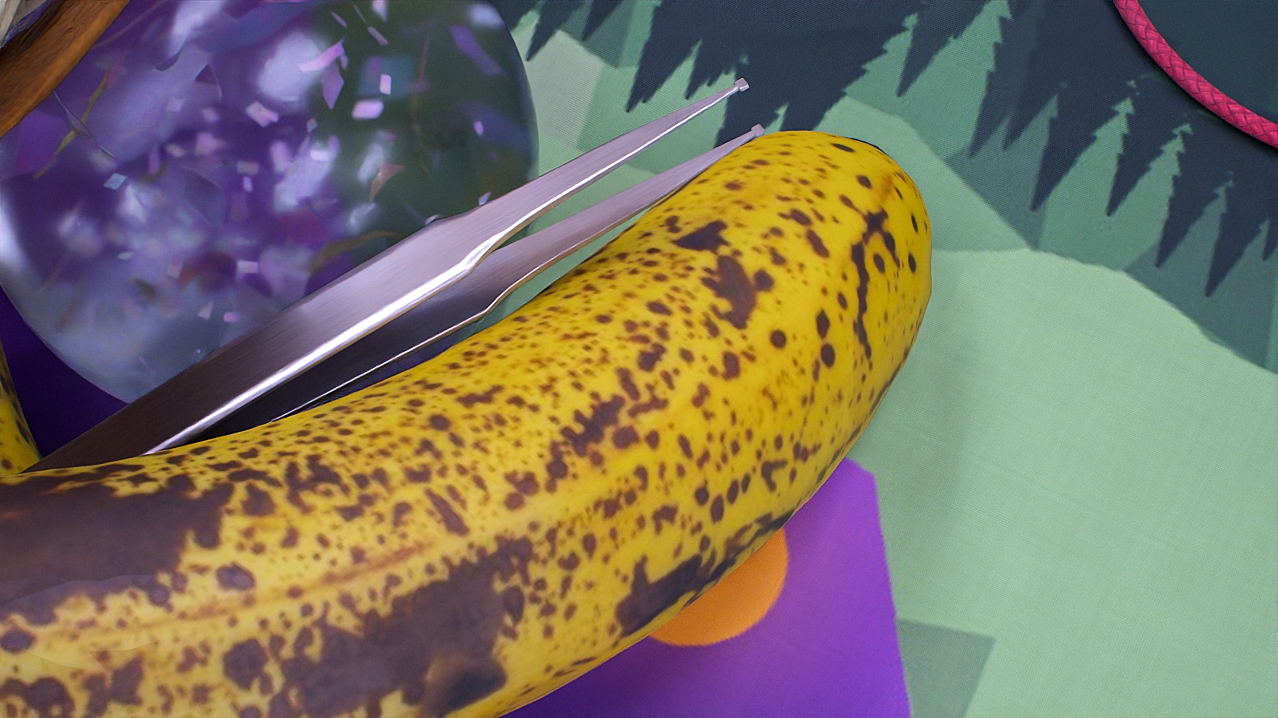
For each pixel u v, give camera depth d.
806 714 0.397
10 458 0.376
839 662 0.399
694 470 0.358
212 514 0.333
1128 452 0.410
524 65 0.431
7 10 0.347
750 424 0.364
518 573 0.343
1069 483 0.409
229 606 0.328
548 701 0.397
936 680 0.398
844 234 0.384
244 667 0.329
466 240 0.363
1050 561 0.405
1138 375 0.414
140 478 0.338
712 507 0.360
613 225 0.370
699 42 0.432
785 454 0.369
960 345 0.416
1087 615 0.402
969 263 0.420
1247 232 0.422
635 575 0.353
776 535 0.406
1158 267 0.420
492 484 0.343
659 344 0.361
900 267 0.392
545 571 0.345
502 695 0.346
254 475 0.339
